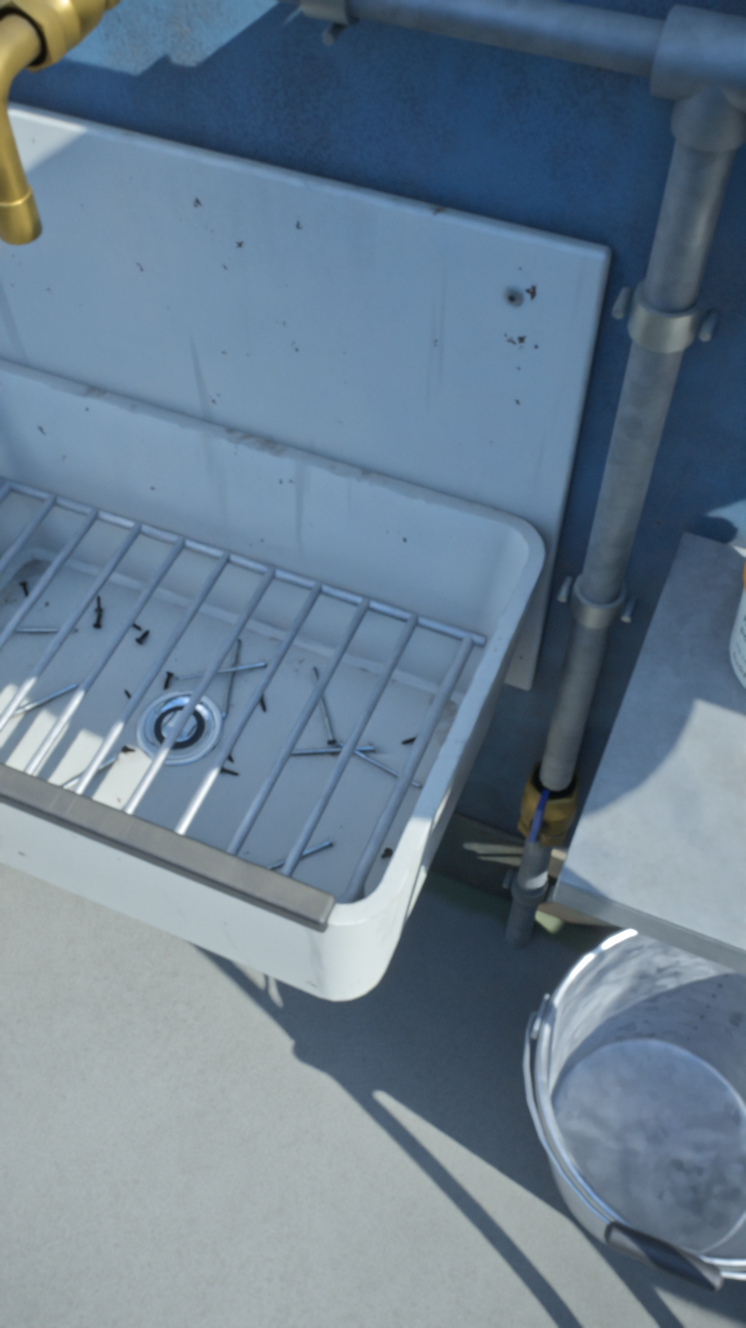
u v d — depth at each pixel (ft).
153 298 2.625
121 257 2.565
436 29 1.735
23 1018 4.182
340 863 2.921
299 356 2.581
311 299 2.437
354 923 2.152
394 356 2.467
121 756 3.105
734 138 1.676
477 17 1.695
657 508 2.558
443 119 2.044
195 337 2.668
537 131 1.991
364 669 3.247
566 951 4.284
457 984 4.222
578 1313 3.636
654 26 1.632
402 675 3.224
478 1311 3.644
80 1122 3.980
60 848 2.538
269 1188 3.852
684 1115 3.929
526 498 2.641
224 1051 4.104
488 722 3.010
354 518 2.864
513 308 2.247
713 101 1.628
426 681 3.205
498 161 2.064
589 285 2.139
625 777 2.234
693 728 2.292
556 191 2.064
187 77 2.188
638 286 1.975
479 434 2.544
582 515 2.669
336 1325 3.630
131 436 2.978
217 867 2.195
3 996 4.228
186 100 2.228
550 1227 3.773
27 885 4.468
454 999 4.192
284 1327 3.629
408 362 2.464
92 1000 4.214
